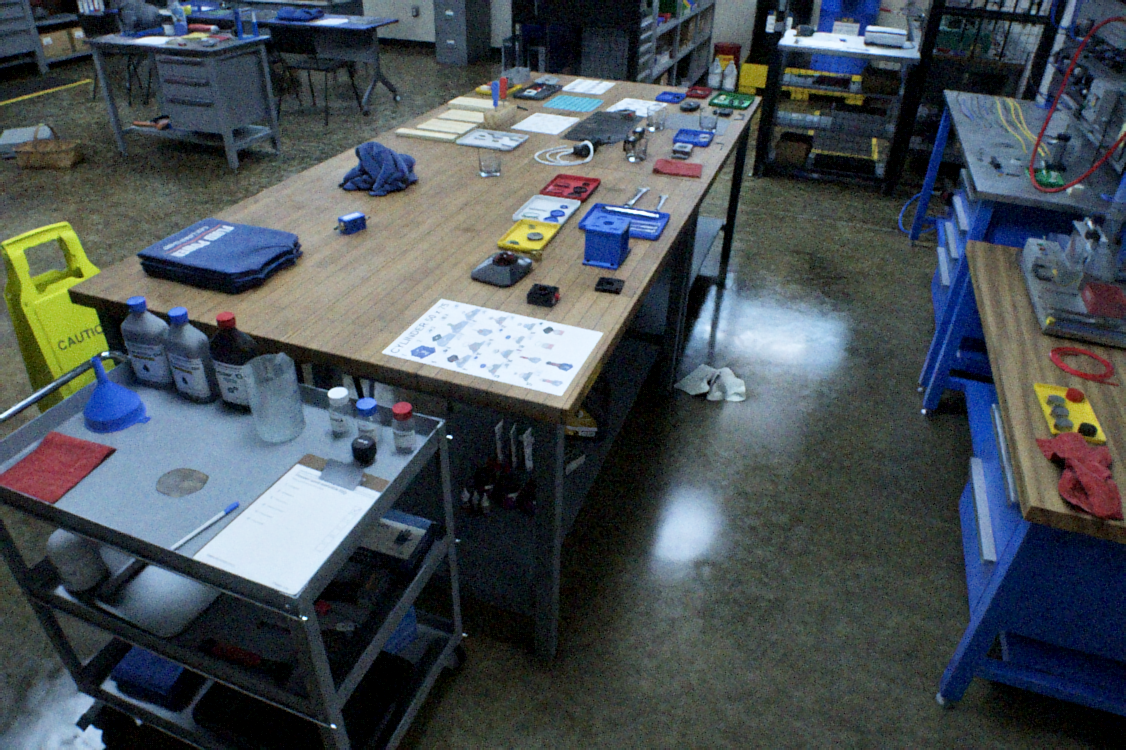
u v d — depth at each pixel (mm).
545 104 3603
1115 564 1617
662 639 2121
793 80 5314
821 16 7399
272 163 5570
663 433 2925
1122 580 1631
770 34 7508
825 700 1965
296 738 1693
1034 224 2746
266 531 1343
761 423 2995
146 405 1657
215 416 1631
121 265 2025
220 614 1562
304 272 2010
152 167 5458
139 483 1443
